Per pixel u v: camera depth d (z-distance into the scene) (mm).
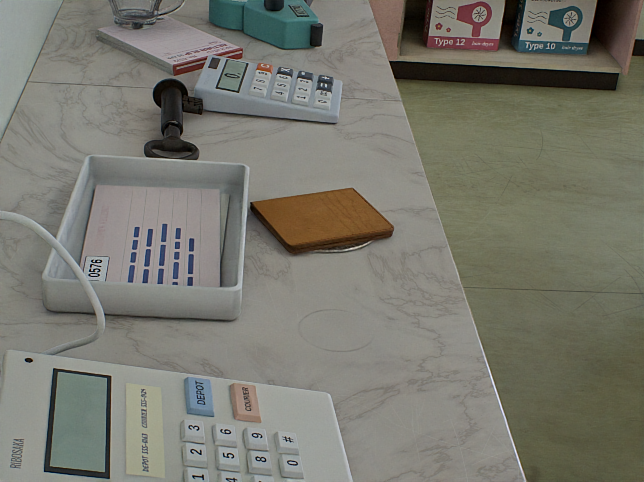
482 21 3905
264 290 918
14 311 862
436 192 3164
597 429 2277
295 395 748
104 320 779
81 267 909
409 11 4200
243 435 696
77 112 1200
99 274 902
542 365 2460
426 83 3904
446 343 872
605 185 3295
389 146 1188
